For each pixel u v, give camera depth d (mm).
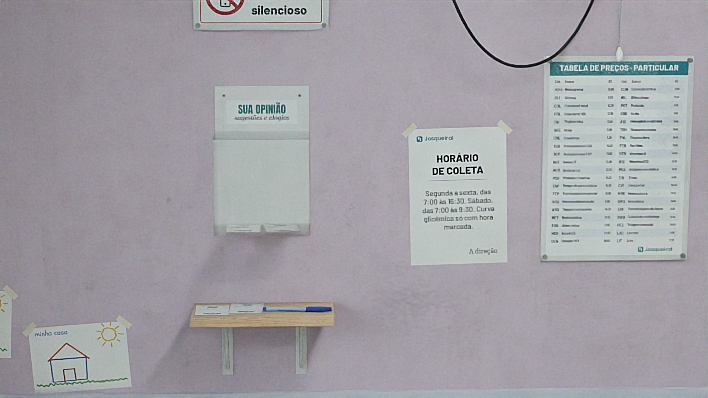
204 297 3193
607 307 3230
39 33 3089
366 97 3136
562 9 3121
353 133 3147
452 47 3125
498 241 3196
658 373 3258
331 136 3146
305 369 3222
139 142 3133
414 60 3127
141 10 3089
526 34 3126
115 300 3187
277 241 3179
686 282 3227
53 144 3127
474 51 3128
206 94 3122
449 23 3117
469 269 3205
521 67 3088
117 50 3100
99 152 3134
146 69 3109
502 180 3174
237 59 3113
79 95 3113
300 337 3168
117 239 3165
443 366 3238
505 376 3247
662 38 3138
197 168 3147
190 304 3194
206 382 3224
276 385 3231
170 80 3115
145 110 3123
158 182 3149
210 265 3182
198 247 3175
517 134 3160
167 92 3118
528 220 3192
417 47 3122
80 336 3196
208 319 3068
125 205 3154
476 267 3204
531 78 3142
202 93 3121
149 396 3212
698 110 3166
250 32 3104
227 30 3102
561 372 3250
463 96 3143
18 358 3200
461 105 3146
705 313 3240
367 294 3205
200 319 3067
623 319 3235
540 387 3254
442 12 3112
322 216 3174
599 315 3232
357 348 3224
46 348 3198
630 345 3246
